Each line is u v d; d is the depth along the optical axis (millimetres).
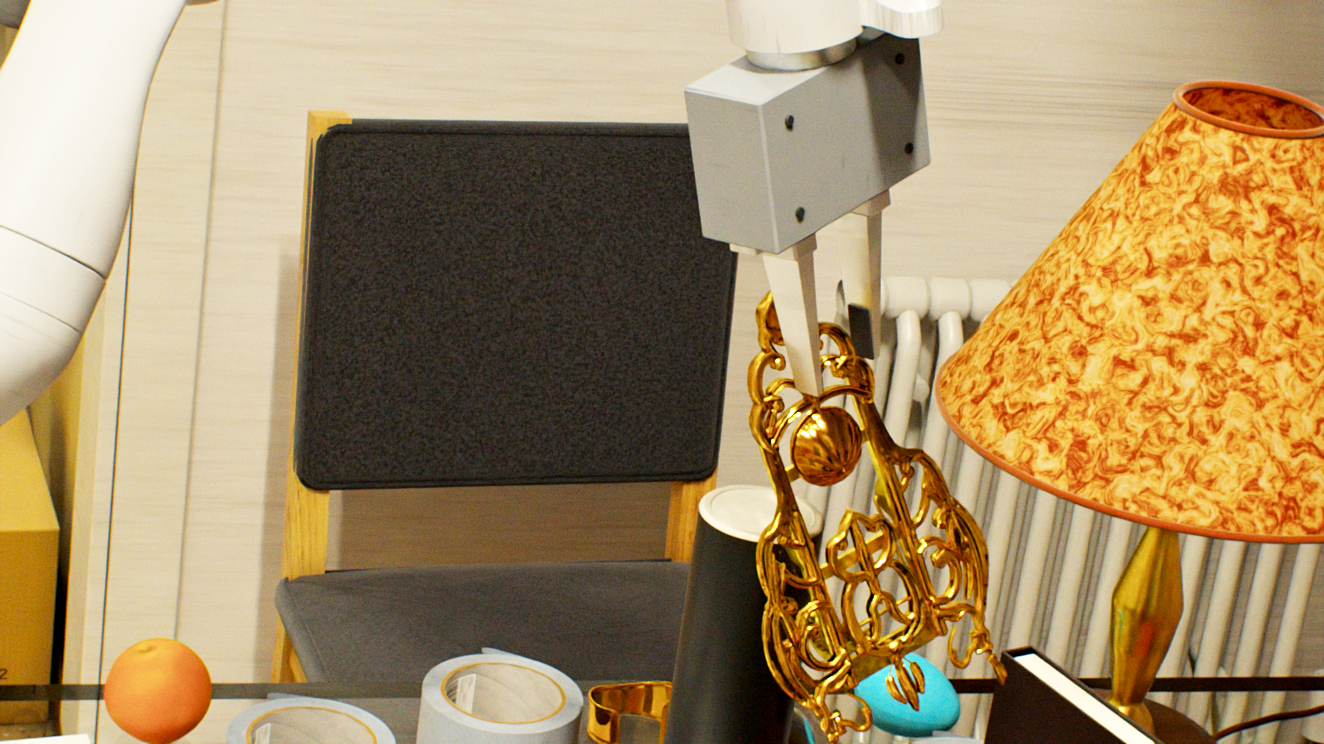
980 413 2060
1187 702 3457
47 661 3539
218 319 3107
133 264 3044
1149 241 2008
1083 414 2003
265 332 3126
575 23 3073
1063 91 3236
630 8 3080
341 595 2901
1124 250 2018
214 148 3033
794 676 1776
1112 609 2180
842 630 1793
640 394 2988
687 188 2945
